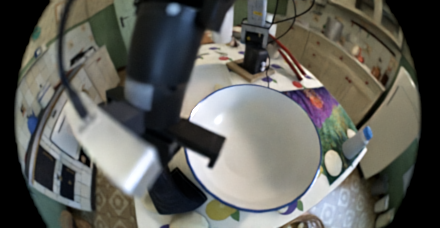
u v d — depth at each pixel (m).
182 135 0.101
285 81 0.444
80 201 0.431
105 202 0.671
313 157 0.183
